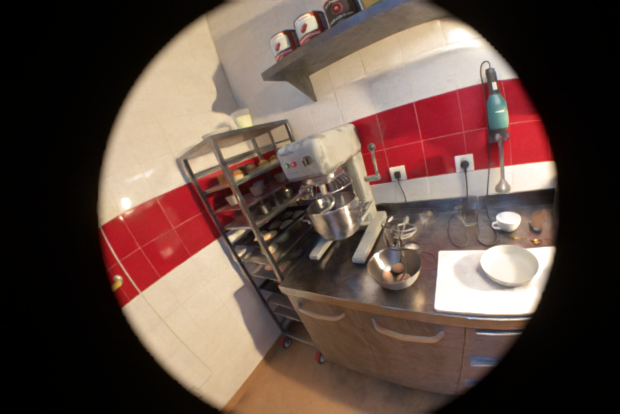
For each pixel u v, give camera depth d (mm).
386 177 1190
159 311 948
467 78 785
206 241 1221
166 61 1025
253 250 1378
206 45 1251
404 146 1061
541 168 778
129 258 865
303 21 778
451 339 628
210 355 1138
